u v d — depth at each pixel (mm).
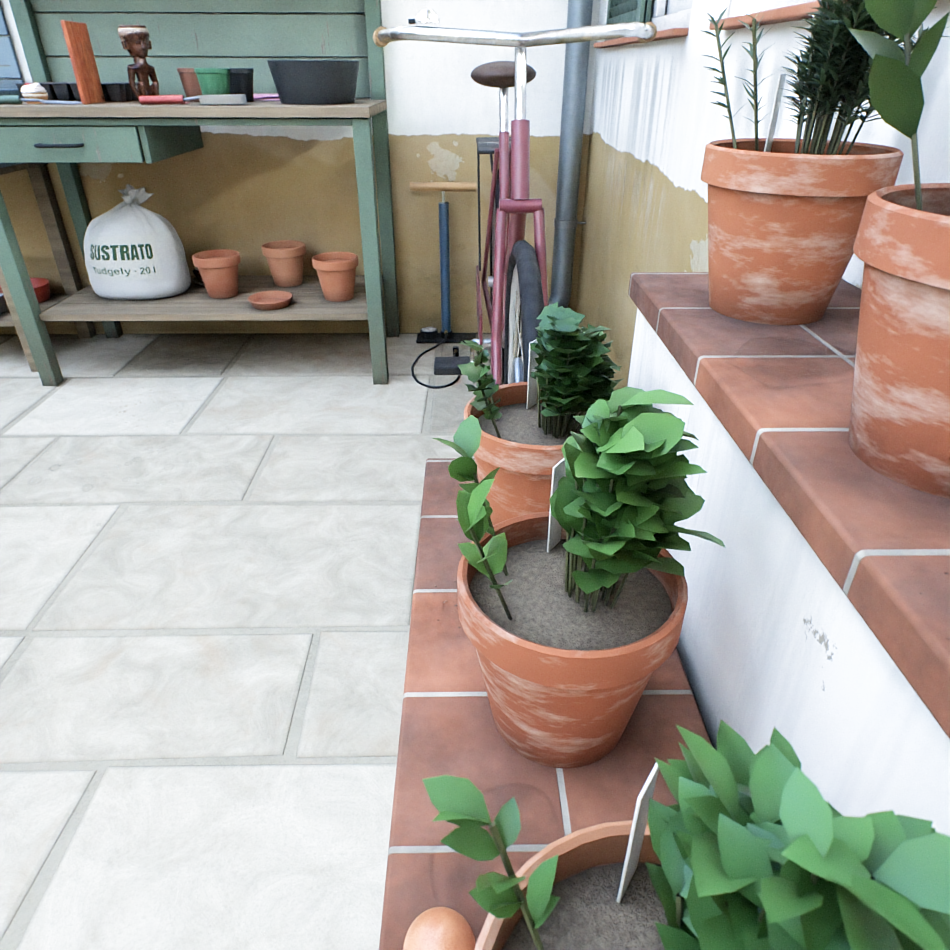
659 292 760
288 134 2453
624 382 1948
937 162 655
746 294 659
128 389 2339
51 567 1508
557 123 2446
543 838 492
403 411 2192
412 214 2603
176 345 2707
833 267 632
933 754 312
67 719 1158
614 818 505
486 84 1709
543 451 678
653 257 1644
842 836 217
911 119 366
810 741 424
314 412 2184
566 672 446
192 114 1923
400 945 432
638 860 350
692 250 1365
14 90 2282
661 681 618
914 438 391
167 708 1179
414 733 569
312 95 1976
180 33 2268
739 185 604
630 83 1855
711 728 596
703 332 645
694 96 1345
